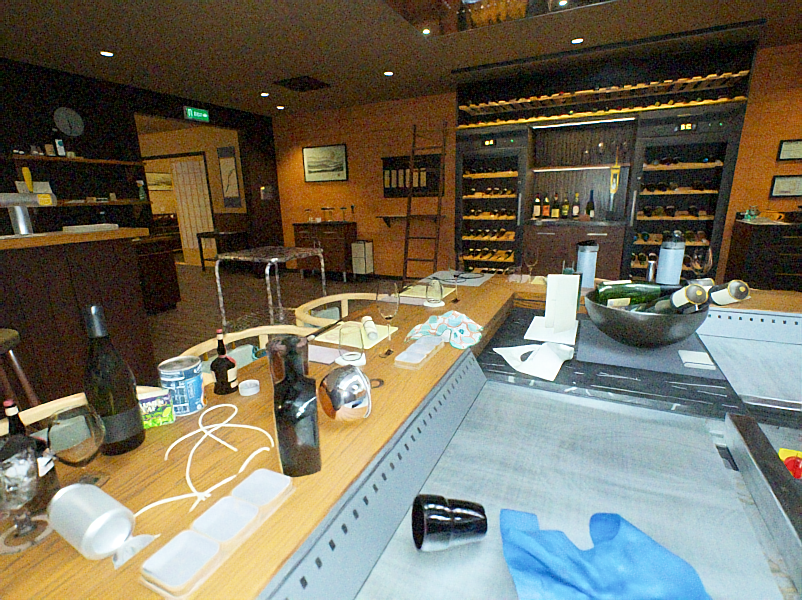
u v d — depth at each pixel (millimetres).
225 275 6824
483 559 611
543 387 1125
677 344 1352
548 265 4512
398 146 5556
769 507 697
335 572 550
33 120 3734
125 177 4489
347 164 5961
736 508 697
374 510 649
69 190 4031
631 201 4016
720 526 661
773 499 686
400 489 716
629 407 1025
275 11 2755
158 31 3036
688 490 740
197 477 725
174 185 7754
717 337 1485
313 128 6068
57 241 2032
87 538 540
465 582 576
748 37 3488
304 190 6409
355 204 6068
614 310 1259
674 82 3724
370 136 5700
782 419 965
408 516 696
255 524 549
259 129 6143
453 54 3694
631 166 4137
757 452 802
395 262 6010
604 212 4650
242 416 924
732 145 3586
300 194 6461
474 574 588
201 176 7383
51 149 3780
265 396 1014
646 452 849
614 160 4487
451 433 921
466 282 2239
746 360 1284
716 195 3969
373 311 1732
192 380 931
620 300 1393
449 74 4310
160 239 4490
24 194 2170
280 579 490
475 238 4851
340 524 589
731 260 4139
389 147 5616
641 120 3828
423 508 606
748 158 4014
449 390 996
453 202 5410
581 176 4650
